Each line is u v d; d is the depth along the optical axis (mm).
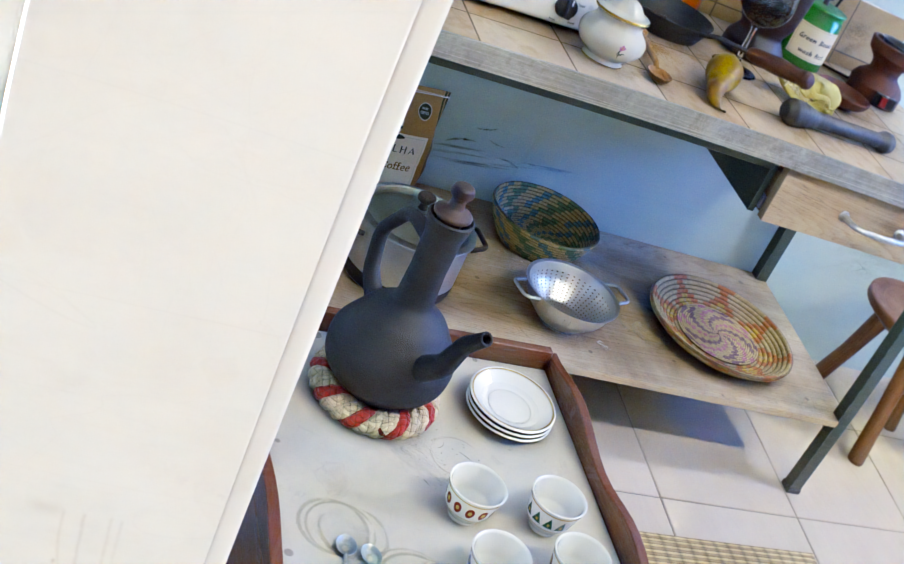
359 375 1214
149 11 359
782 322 2428
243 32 369
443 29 1546
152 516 495
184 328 436
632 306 2233
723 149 1761
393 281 1904
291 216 414
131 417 459
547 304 1990
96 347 436
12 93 369
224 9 363
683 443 2286
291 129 393
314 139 396
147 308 429
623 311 2204
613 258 2366
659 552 1976
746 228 2518
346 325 1234
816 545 2167
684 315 2252
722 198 2460
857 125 1846
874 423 2434
